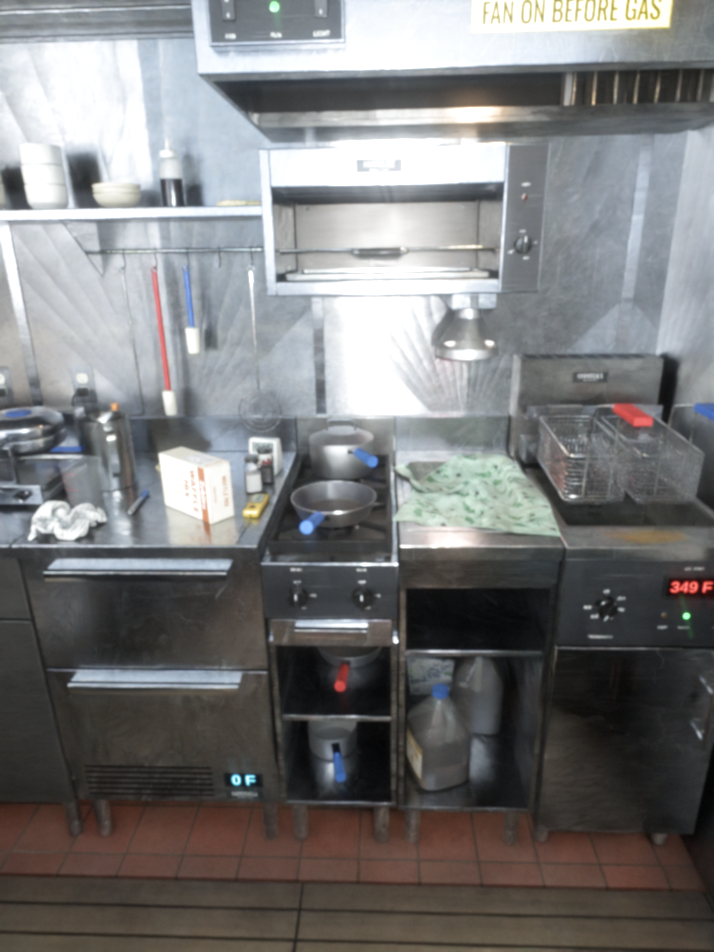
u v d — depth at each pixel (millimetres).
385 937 1462
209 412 1949
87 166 1722
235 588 1402
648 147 1651
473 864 1630
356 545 1359
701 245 1573
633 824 1570
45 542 1372
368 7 970
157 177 1725
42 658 1500
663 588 1339
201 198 1739
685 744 1479
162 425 1946
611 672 1418
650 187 1689
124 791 1637
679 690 1428
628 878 1588
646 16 961
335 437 1696
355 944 1448
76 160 1718
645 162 1663
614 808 1554
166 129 1684
